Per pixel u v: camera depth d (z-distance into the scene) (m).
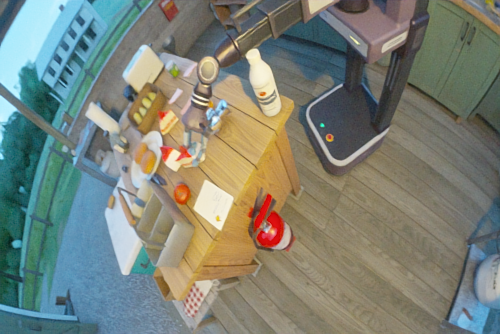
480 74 0.571
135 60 0.973
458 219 0.809
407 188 1.071
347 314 0.967
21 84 16.221
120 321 1.537
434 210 0.928
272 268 1.259
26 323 0.616
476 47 0.508
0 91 0.609
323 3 0.467
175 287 0.547
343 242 1.145
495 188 0.663
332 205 1.258
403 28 0.445
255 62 0.474
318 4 0.463
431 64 0.915
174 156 0.694
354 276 1.039
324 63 1.712
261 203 0.887
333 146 1.144
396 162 1.165
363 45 0.509
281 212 1.380
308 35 1.706
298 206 1.349
